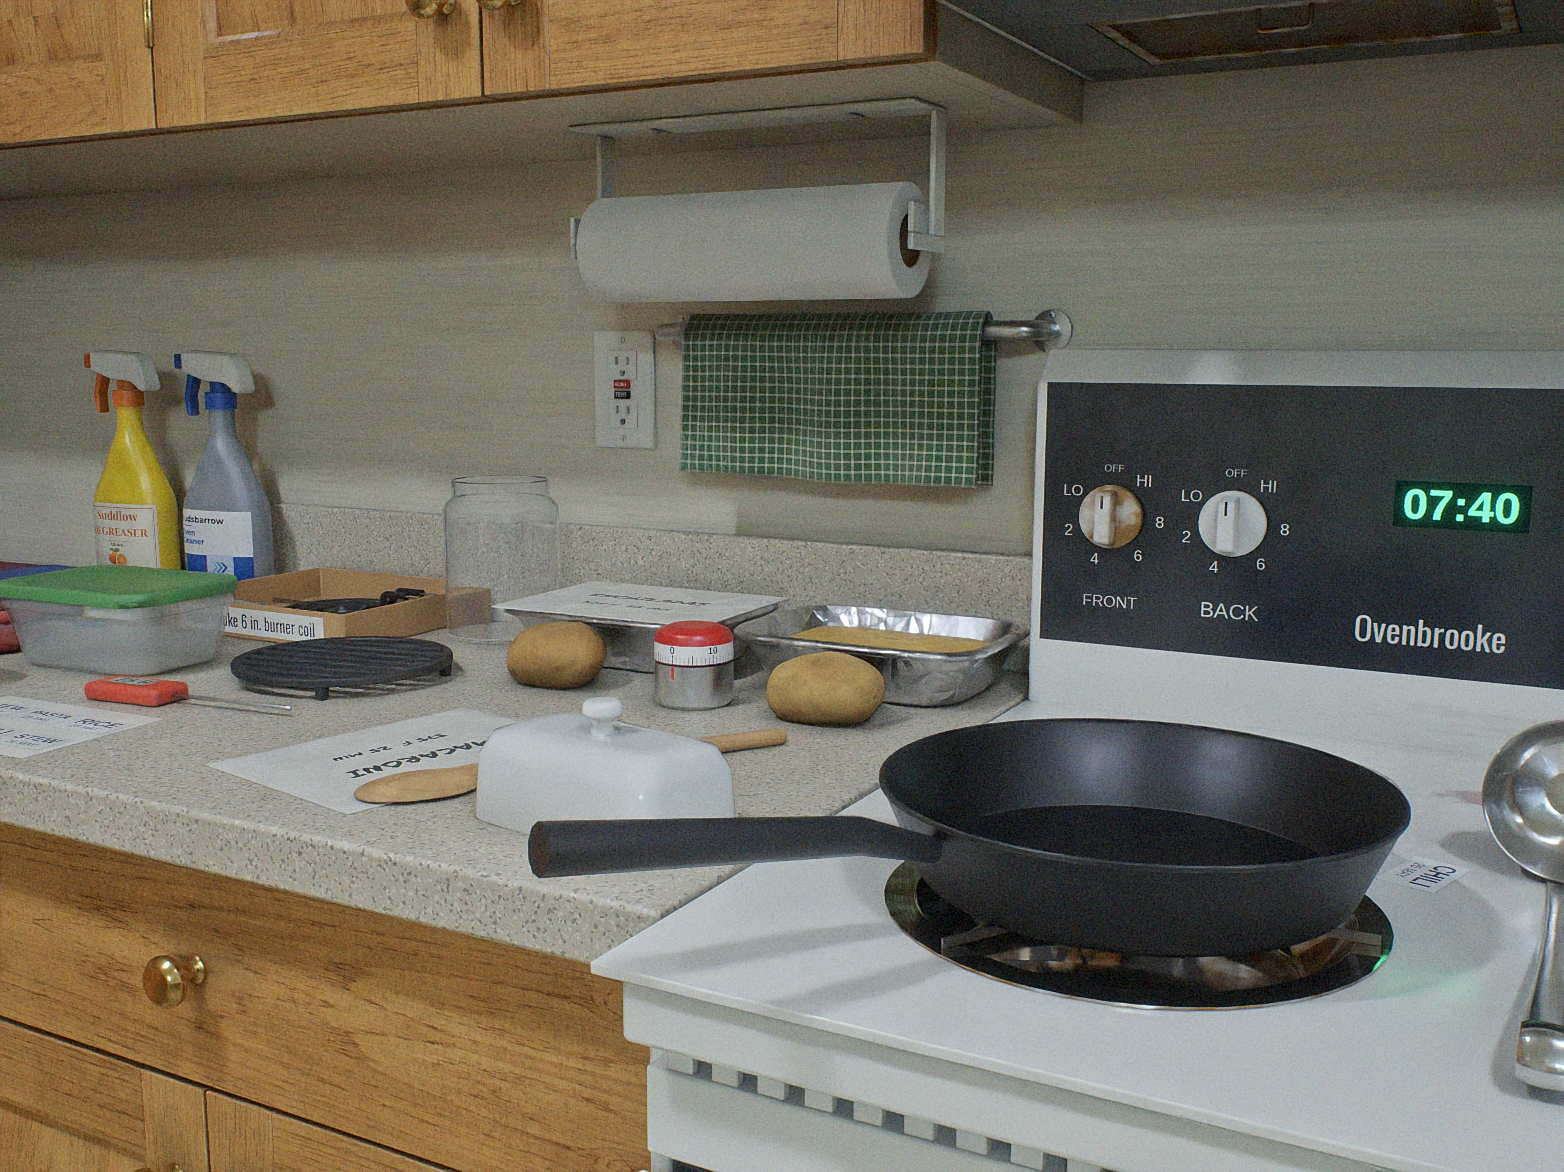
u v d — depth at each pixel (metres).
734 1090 0.682
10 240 1.876
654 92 1.070
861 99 1.097
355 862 0.835
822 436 1.288
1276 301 1.162
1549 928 0.703
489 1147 0.863
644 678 1.260
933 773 0.815
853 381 1.269
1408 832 0.866
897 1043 0.607
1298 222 1.147
